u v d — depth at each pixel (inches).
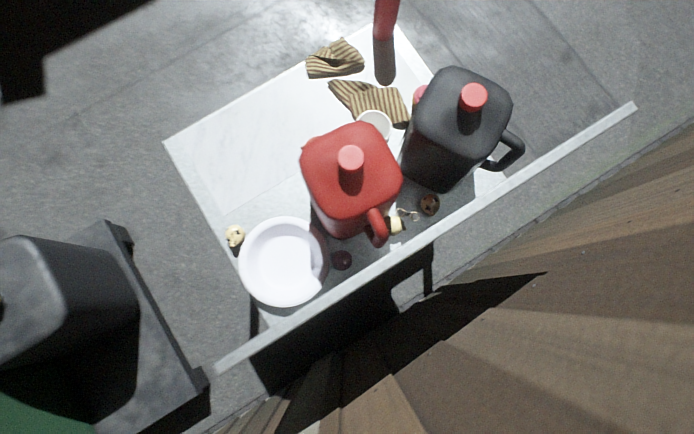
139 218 68.64
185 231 68.29
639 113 71.65
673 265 17.17
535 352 17.75
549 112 71.68
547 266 31.71
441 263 67.45
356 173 25.42
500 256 52.62
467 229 68.35
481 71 72.91
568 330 17.47
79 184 69.58
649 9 74.86
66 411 54.48
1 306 43.44
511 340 20.91
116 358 58.95
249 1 75.13
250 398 64.06
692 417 9.35
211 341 65.44
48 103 71.92
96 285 51.28
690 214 22.86
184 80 72.62
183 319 65.99
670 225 23.37
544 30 74.21
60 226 68.42
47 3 75.01
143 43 73.77
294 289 34.66
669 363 11.42
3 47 73.60
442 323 35.33
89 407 57.89
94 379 58.49
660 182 35.62
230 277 67.07
